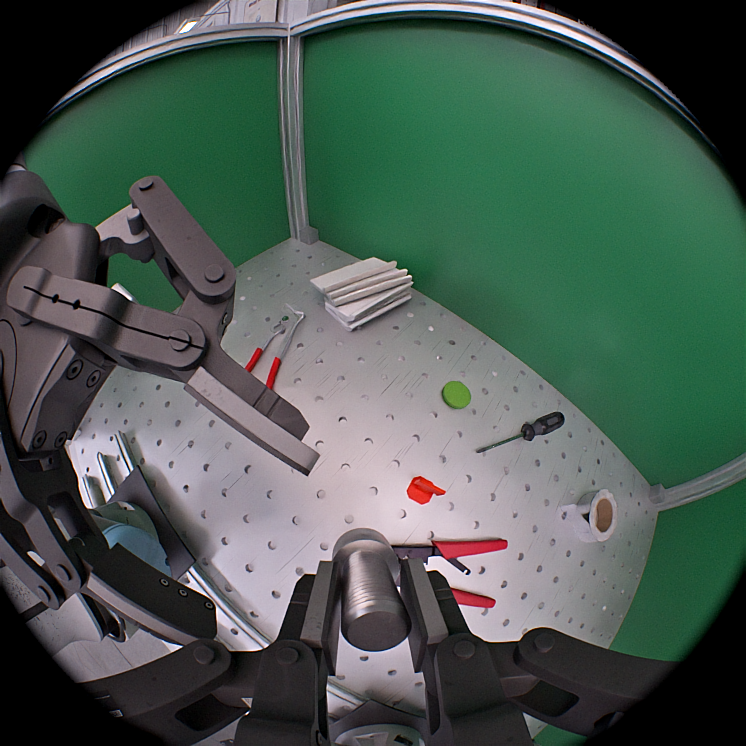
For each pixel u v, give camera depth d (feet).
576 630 0.615
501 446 1.190
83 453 0.890
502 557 0.908
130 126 0.369
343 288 1.335
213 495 0.961
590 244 0.731
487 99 0.525
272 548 0.904
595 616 0.633
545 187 0.705
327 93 0.838
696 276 0.342
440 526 0.986
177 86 0.365
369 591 0.189
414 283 1.681
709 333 0.379
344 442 1.152
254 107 0.841
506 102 0.489
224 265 0.175
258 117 0.927
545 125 0.475
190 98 0.500
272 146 1.194
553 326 1.159
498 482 1.095
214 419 1.143
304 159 1.369
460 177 0.938
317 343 1.418
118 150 0.429
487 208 0.978
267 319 1.512
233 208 1.366
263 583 0.798
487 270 1.239
